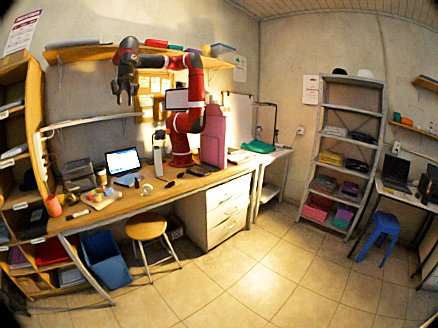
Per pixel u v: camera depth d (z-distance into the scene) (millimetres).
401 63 752
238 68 1771
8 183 360
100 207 597
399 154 1024
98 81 851
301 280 983
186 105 1068
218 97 1684
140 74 1058
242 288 969
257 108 2216
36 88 418
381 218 953
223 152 1083
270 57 1875
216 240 1321
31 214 507
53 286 448
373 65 1020
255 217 1693
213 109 1033
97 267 670
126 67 523
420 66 564
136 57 529
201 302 842
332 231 1499
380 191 853
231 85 1768
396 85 891
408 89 790
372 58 999
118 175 945
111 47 655
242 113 1985
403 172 902
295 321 645
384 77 971
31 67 292
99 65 813
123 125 1085
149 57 733
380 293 578
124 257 1116
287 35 1608
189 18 1156
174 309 757
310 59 1522
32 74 326
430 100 592
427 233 621
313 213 1548
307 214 1605
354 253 1121
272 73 1924
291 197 2105
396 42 691
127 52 498
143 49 808
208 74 1513
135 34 907
